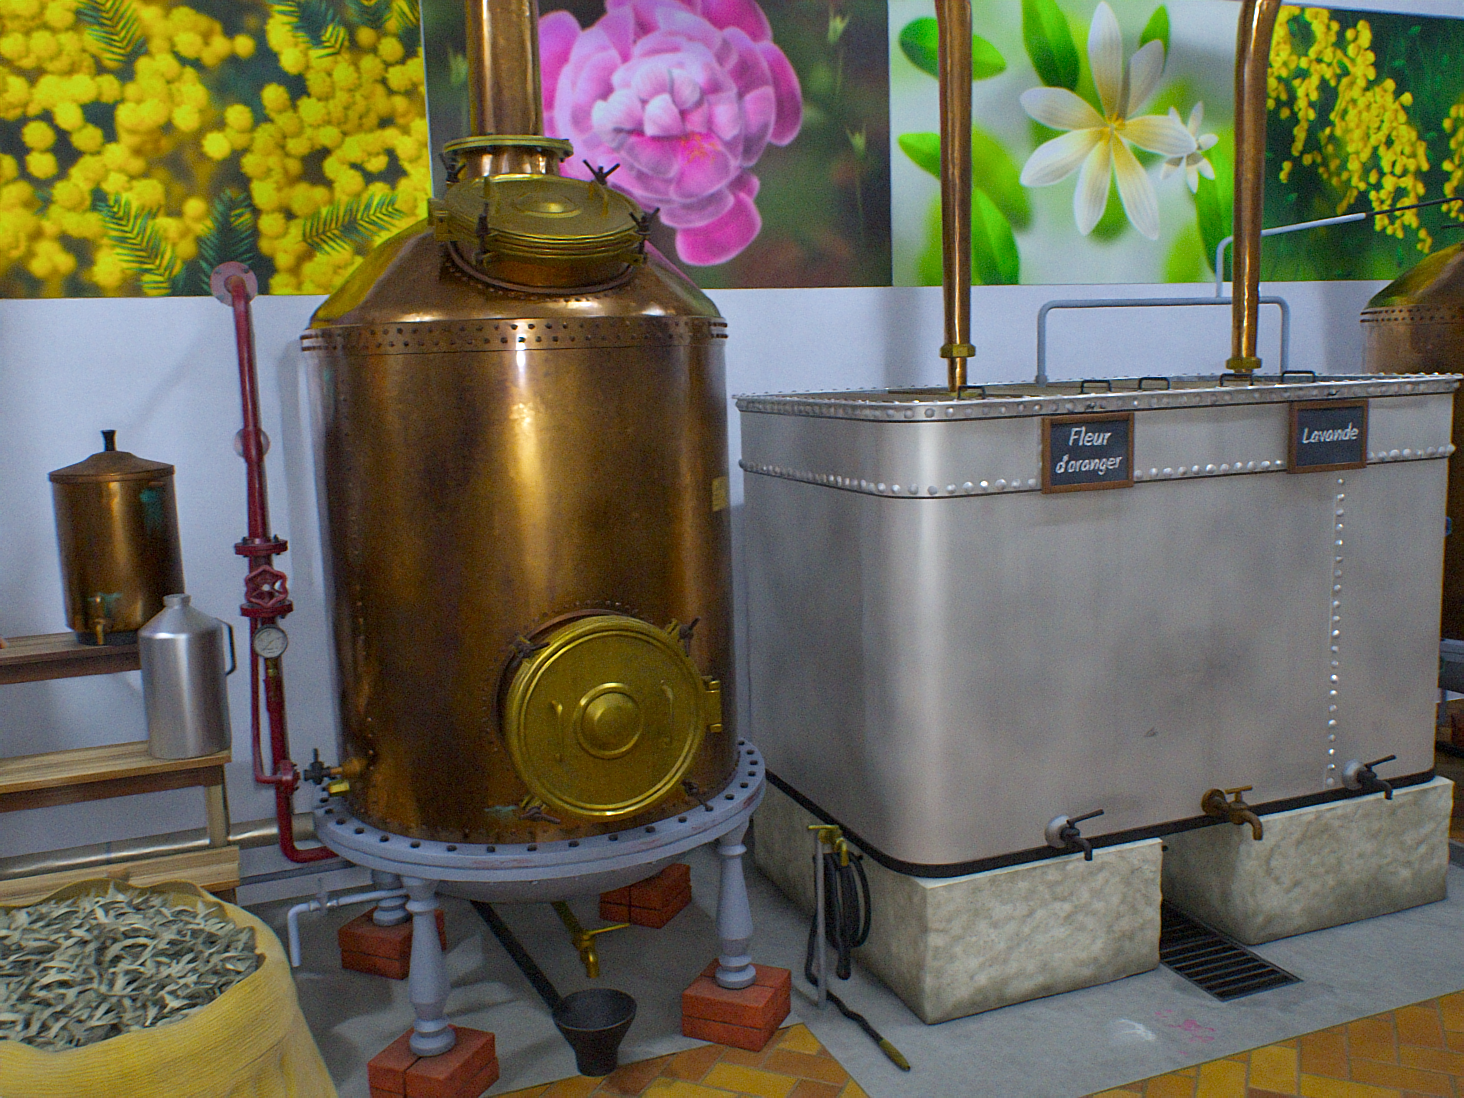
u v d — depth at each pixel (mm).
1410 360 4515
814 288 4725
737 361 4652
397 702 3024
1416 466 3774
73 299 3861
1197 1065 3143
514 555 2909
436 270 2930
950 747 3312
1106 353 5223
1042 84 4959
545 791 2795
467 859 2944
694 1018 3326
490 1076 3140
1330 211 5544
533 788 2779
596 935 3955
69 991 1957
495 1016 3486
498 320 2829
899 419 3206
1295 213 5477
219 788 3366
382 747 3074
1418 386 3726
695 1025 3327
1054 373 5145
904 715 3324
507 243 2815
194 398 4016
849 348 4806
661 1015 3462
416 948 3040
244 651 4162
